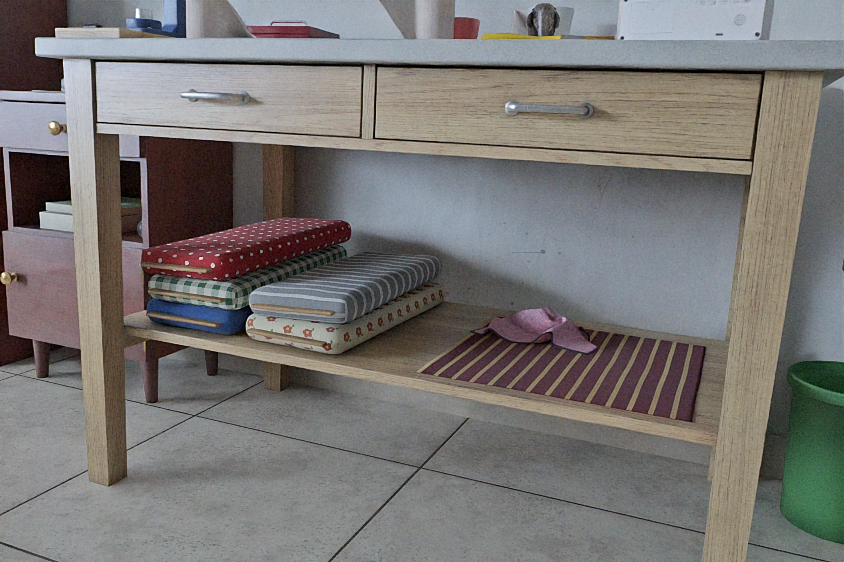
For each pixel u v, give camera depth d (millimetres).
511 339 1406
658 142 931
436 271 1626
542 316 1432
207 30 1237
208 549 1224
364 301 1301
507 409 1783
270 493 1415
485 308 1657
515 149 1002
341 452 1603
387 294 1388
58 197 1968
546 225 1680
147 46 1158
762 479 1570
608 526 1354
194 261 1339
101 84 1251
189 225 1819
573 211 1652
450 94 1023
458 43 970
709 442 1025
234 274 1347
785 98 865
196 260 1337
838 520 1324
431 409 1862
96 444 1402
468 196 1739
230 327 1346
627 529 1347
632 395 1150
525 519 1365
